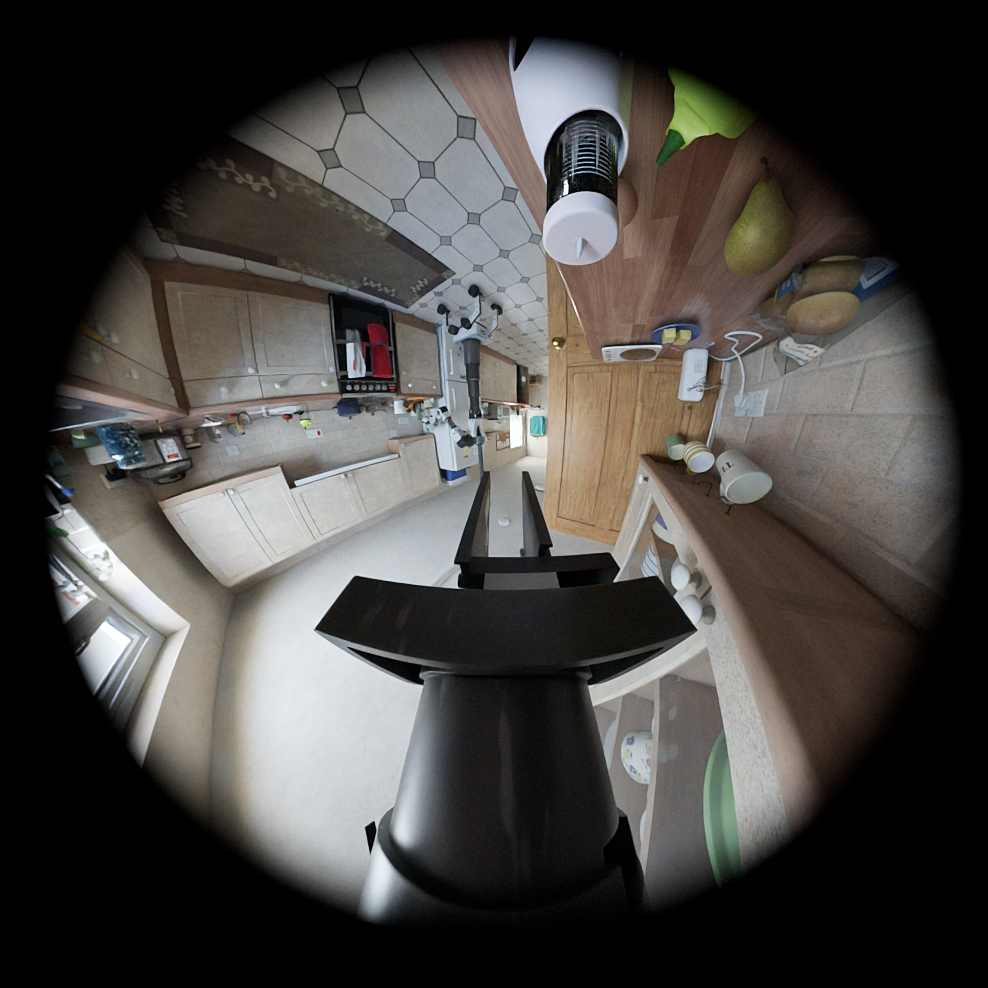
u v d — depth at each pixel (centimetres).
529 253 70.8
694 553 20.0
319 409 118.1
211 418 42.4
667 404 62.4
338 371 93.9
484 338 135.6
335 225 32.8
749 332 21.3
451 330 126.4
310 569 117.7
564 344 75.8
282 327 57.3
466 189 32.3
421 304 115.3
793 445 18.9
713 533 18.9
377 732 37.5
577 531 112.7
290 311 57.0
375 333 98.4
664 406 63.5
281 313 53.6
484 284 100.1
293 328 62.5
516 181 7.5
